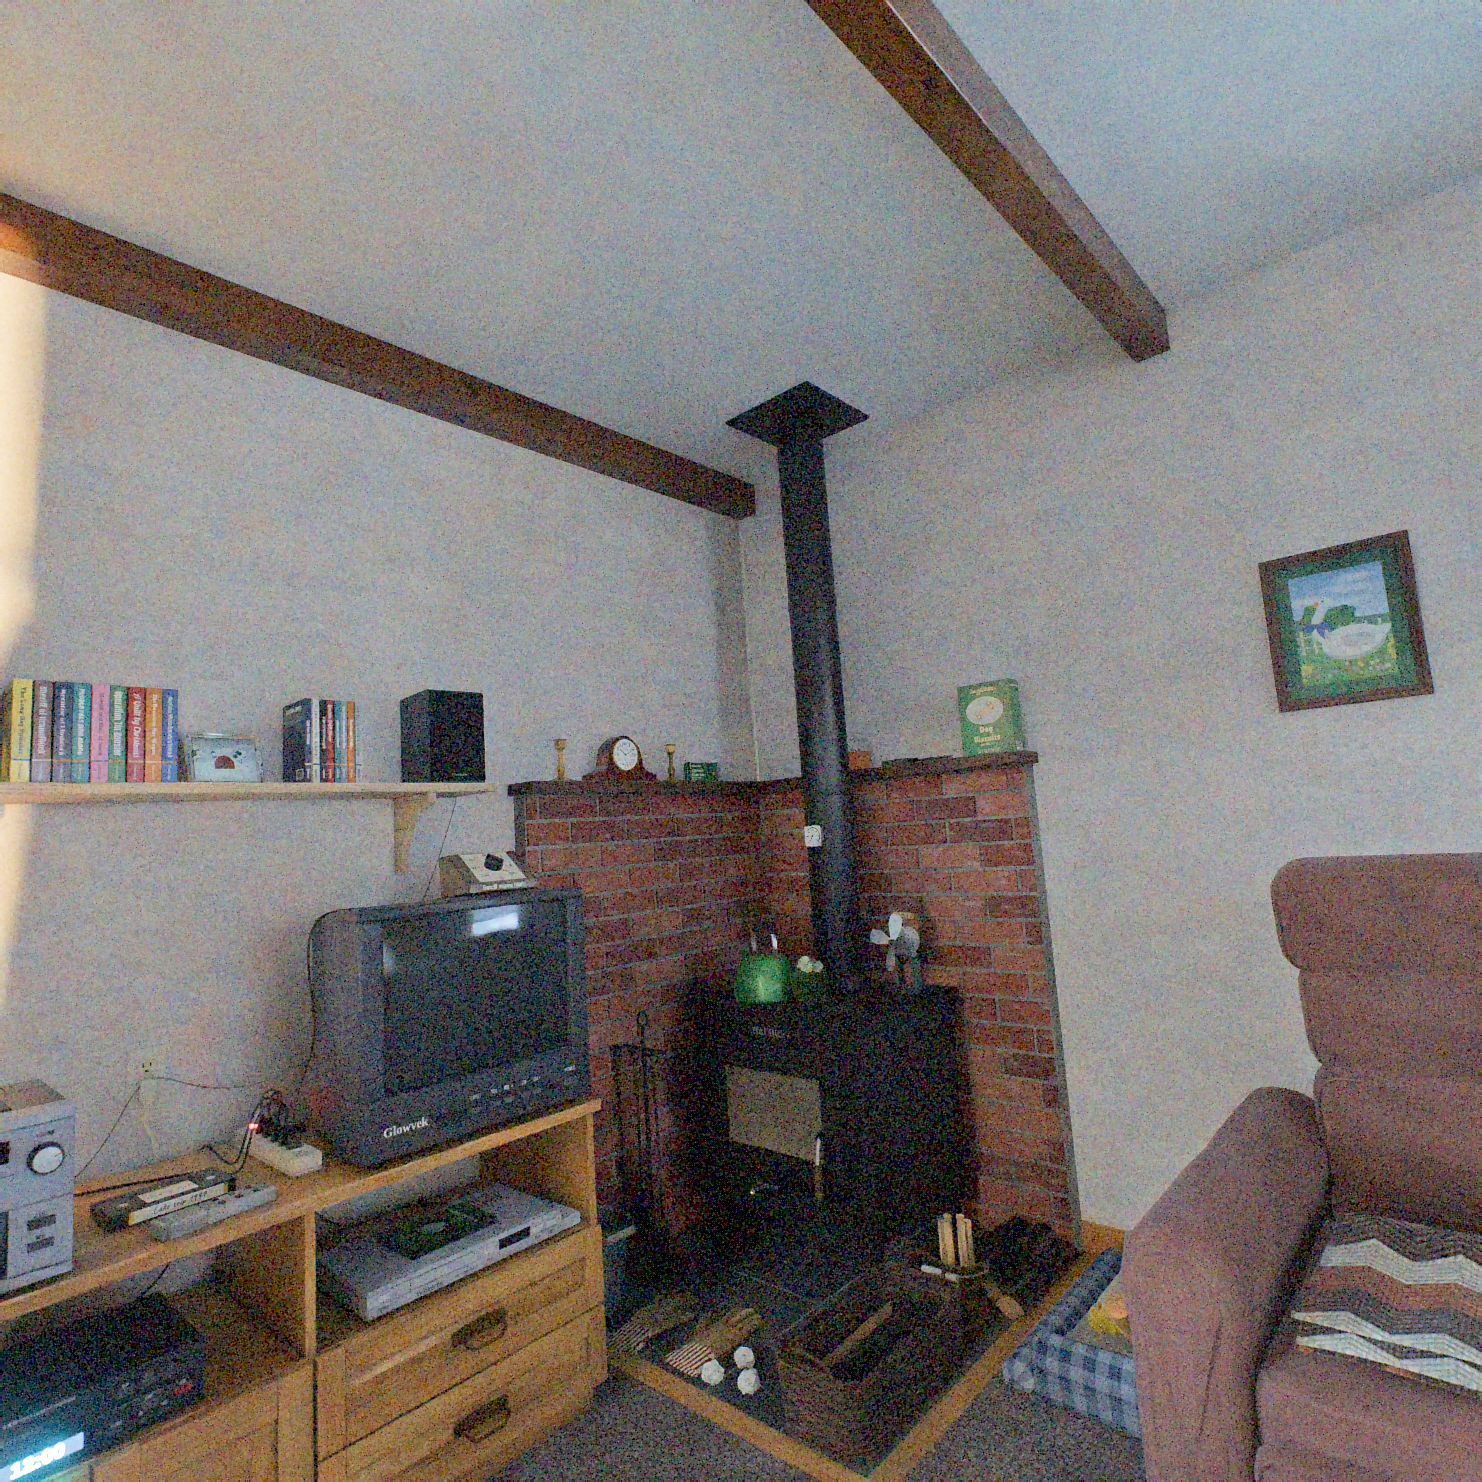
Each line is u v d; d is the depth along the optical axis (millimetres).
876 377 2614
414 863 2231
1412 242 1997
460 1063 1716
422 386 2329
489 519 2538
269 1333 1528
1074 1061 2430
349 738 1963
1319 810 2068
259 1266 1594
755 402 2717
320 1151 1595
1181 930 2259
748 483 3328
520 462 2649
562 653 2672
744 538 3378
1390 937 1508
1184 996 2247
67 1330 1403
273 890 1974
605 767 2622
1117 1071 2351
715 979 2894
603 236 1930
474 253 1957
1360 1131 1552
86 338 1844
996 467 2673
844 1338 1859
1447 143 1820
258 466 2072
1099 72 1588
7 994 1613
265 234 1856
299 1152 1593
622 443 2856
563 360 2411
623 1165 2487
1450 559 1924
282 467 2114
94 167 1651
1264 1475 1077
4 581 1689
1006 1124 2493
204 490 1977
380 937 1621
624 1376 1964
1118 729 2390
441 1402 1581
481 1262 1701
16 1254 1194
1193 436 2295
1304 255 2141
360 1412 1478
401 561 2314
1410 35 1554
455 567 2433
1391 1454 1026
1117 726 2392
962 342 2454
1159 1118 2274
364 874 2132
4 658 1673
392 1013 1629
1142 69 1588
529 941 1866
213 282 1965
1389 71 1629
